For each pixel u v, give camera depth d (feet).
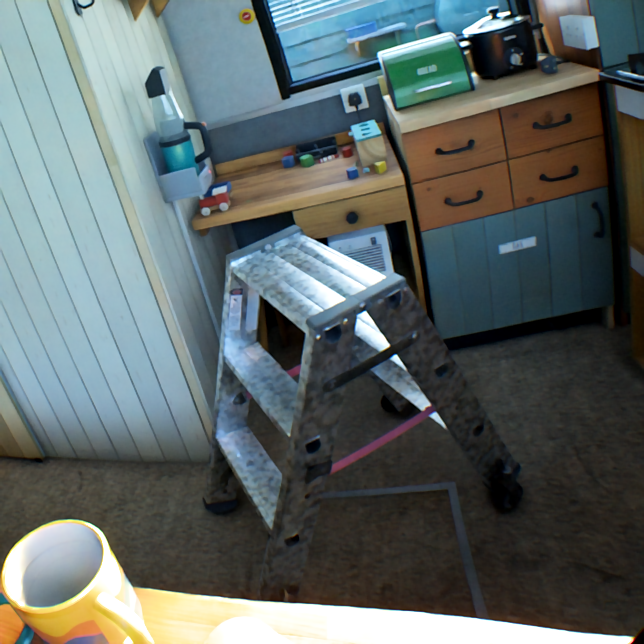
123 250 4.664
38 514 5.015
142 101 5.208
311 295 3.154
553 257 4.265
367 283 3.016
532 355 4.441
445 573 2.914
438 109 4.444
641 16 3.457
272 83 6.271
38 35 4.372
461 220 4.564
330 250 3.625
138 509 4.704
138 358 4.966
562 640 0.719
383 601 2.907
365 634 0.841
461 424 3.068
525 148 4.148
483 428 3.117
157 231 4.755
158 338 4.805
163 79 4.870
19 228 5.041
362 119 5.971
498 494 3.122
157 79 4.845
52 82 4.449
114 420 5.355
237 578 3.541
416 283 4.844
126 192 4.484
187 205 5.629
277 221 6.740
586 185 3.983
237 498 4.425
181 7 6.424
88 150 4.506
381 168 4.736
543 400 3.884
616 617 2.346
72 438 5.706
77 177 4.625
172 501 4.672
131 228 4.567
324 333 2.744
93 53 4.481
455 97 4.586
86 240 4.783
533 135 4.089
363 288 2.983
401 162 5.289
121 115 4.678
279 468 4.606
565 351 4.264
